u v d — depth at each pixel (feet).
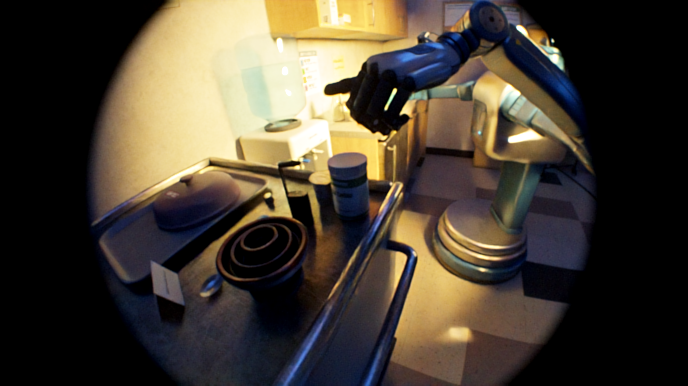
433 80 1.002
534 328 3.290
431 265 4.855
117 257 1.452
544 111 1.270
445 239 4.614
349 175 1.389
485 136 3.356
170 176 2.470
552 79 1.072
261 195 2.043
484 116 3.301
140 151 2.335
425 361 3.252
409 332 3.695
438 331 3.631
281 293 1.068
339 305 0.976
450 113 8.619
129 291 1.191
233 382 0.783
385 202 1.573
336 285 1.048
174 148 2.693
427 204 6.754
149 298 1.151
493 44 1.069
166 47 2.332
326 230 1.533
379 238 1.418
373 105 1.076
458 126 8.722
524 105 2.483
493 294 4.035
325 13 3.932
